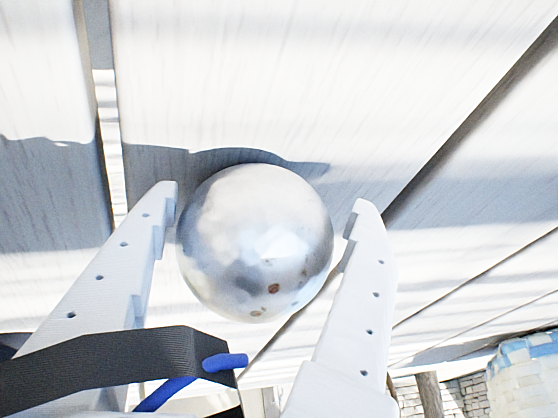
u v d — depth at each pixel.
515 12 0.106
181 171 0.143
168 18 0.094
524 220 0.223
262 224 0.120
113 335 0.085
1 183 0.135
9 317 0.237
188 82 0.110
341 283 0.117
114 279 0.109
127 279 0.109
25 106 0.109
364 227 0.130
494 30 0.110
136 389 0.501
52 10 0.089
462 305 0.367
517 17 0.107
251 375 0.527
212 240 0.122
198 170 0.144
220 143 0.133
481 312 0.402
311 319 0.335
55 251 0.179
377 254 0.124
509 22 0.108
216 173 0.136
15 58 0.097
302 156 0.146
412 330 0.429
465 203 0.195
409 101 0.129
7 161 0.126
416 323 0.403
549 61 0.123
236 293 0.123
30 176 0.134
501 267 0.290
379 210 0.189
